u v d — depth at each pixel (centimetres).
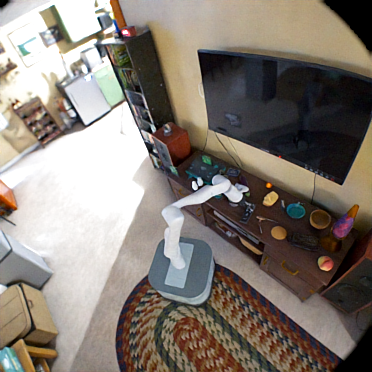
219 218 181.4
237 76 115.2
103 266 215.7
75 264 225.5
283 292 159.2
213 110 149.2
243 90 118.6
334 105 84.9
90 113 409.0
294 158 121.7
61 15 318.9
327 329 133.7
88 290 202.6
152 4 138.2
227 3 101.1
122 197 272.2
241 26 105.1
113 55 178.8
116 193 279.8
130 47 154.7
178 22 133.9
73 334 177.9
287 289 153.1
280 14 86.3
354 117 80.9
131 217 247.4
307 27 81.5
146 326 169.0
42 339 165.5
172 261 151.9
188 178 186.7
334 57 81.4
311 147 108.0
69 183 320.7
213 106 146.5
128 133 368.4
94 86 388.2
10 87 350.9
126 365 153.0
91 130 412.2
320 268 112.0
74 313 190.5
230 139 175.4
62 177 335.9
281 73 94.7
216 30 118.0
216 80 128.8
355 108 78.3
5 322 155.1
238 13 101.0
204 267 159.2
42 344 168.6
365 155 97.7
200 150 206.3
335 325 133.4
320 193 137.6
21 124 393.4
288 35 90.6
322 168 110.4
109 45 172.3
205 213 188.8
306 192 147.3
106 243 233.0
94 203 278.4
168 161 209.5
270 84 103.2
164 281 160.1
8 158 406.1
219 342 149.0
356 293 118.1
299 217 135.6
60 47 370.5
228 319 157.5
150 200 256.7
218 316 160.7
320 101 88.9
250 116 127.4
